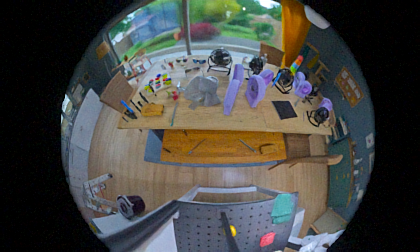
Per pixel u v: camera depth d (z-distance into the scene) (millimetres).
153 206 915
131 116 526
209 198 1044
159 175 1091
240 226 341
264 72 528
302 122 637
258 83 469
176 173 1125
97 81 1028
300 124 627
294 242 292
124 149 1150
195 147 797
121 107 753
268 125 595
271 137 879
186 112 591
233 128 582
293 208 364
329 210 669
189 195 551
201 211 366
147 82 701
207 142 826
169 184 1064
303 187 1094
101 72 908
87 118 837
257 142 852
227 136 856
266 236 290
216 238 308
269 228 326
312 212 867
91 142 1041
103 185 753
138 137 1248
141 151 1177
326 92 1319
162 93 645
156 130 849
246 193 1084
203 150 800
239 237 311
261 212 370
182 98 631
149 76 737
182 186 1073
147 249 81
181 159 761
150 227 125
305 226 756
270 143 857
